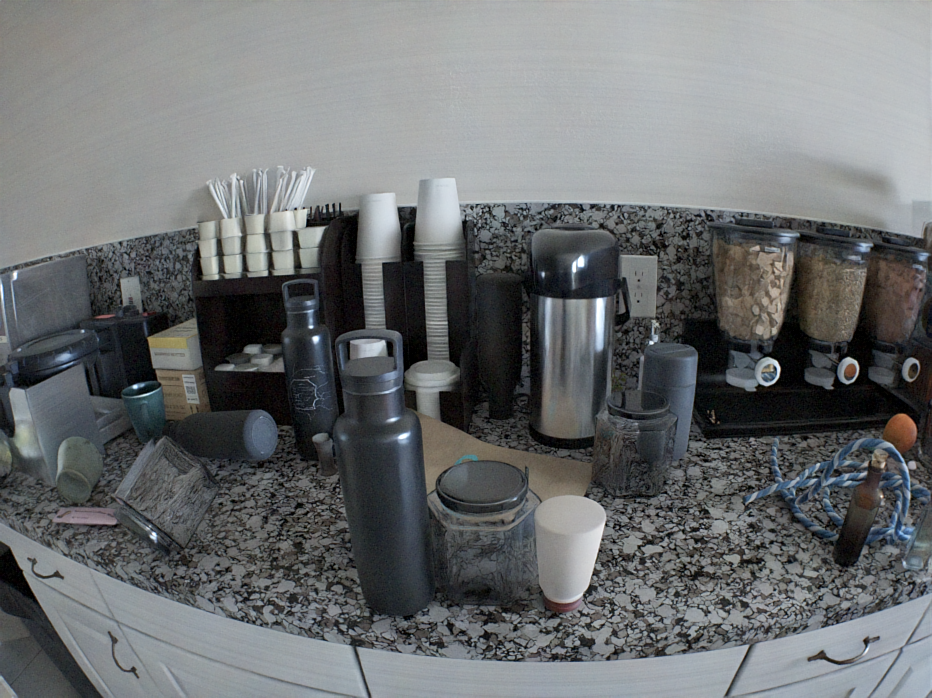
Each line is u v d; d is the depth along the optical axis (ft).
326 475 2.329
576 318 2.375
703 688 1.444
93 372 2.821
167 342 2.775
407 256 2.872
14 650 3.161
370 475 1.302
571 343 2.412
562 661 1.353
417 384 2.644
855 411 2.586
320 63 2.899
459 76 2.856
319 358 2.355
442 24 2.760
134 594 1.653
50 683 2.986
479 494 1.471
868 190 2.684
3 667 2.830
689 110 2.749
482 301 2.729
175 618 1.646
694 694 1.457
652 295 3.033
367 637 1.405
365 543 1.379
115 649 1.915
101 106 3.088
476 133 2.952
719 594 1.439
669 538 1.784
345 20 2.796
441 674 1.512
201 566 1.614
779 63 2.544
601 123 2.849
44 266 2.737
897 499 1.666
